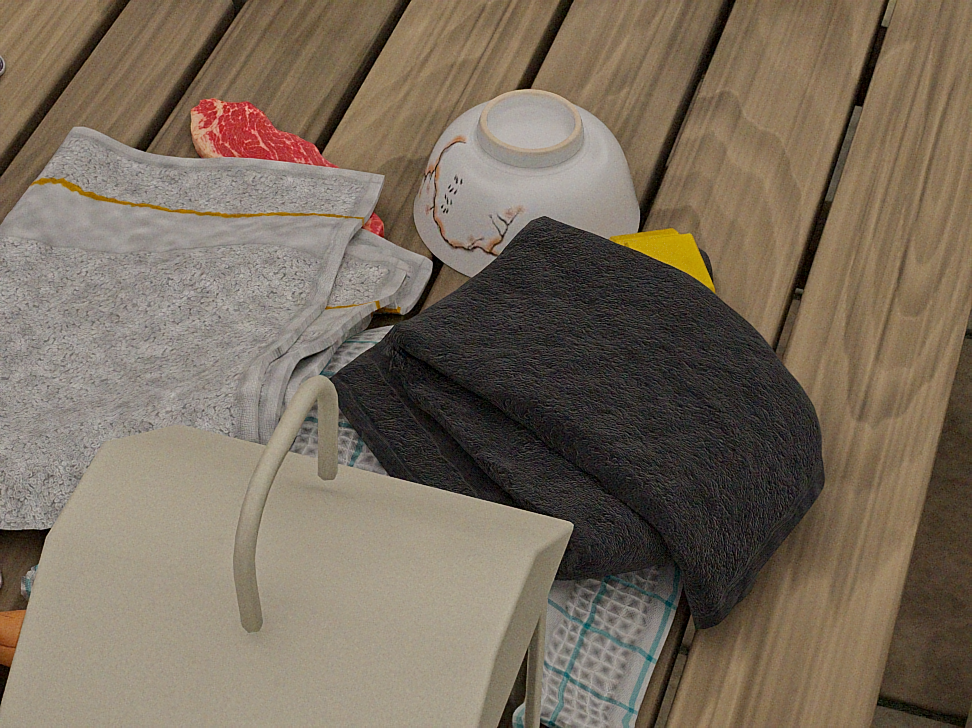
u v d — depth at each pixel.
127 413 0.960
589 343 0.965
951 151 1.173
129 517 0.663
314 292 1.047
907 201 1.143
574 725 0.882
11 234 1.085
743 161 1.163
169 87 1.196
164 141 1.164
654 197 1.181
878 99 1.202
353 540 0.659
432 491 0.720
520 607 0.651
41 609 0.655
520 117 1.105
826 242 1.120
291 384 0.955
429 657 0.633
